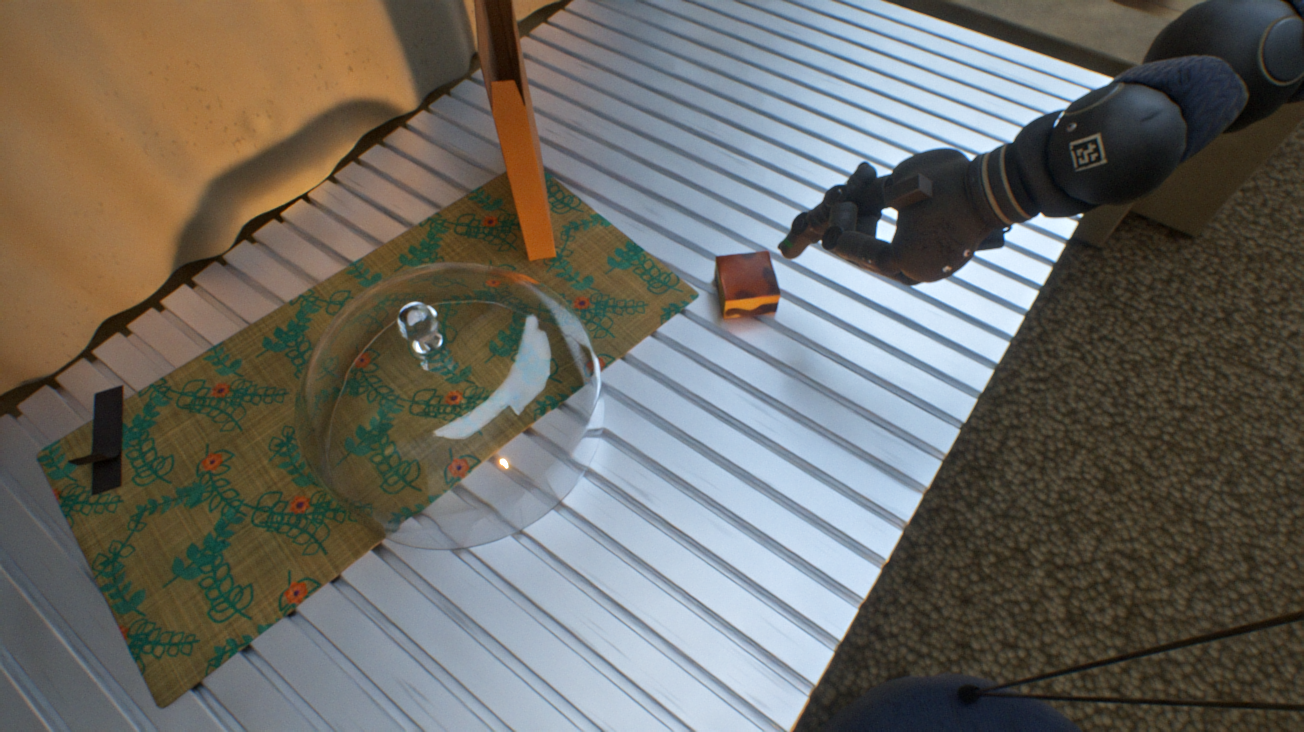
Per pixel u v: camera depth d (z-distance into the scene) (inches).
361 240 31.48
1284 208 72.87
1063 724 41.95
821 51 38.35
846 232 23.68
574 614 22.40
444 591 22.92
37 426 26.74
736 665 21.44
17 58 22.43
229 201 31.07
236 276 30.59
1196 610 51.68
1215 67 17.03
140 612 22.78
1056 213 19.56
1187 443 58.91
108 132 25.37
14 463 25.92
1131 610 51.82
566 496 24.58
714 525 23.85
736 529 23.75
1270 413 60.19
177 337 28.84
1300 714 47.85
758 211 31.73
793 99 35.92
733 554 23.30
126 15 24.25
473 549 23.65
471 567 23.35
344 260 31.37
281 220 35.55
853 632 51.56
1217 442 58.87
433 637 22.15
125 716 21.19
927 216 20.98
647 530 23.83
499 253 30.74
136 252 28.89
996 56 37.59
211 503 24.77
